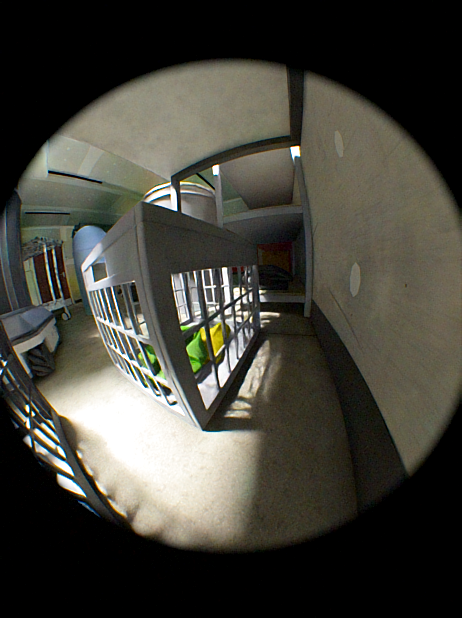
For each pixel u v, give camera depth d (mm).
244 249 337
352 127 68
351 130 73
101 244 139
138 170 1639
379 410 87
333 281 309
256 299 480
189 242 153
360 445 90
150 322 125
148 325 129
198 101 159
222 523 51
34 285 1615
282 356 374
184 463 127
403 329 82
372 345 136
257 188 845
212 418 211
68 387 220
